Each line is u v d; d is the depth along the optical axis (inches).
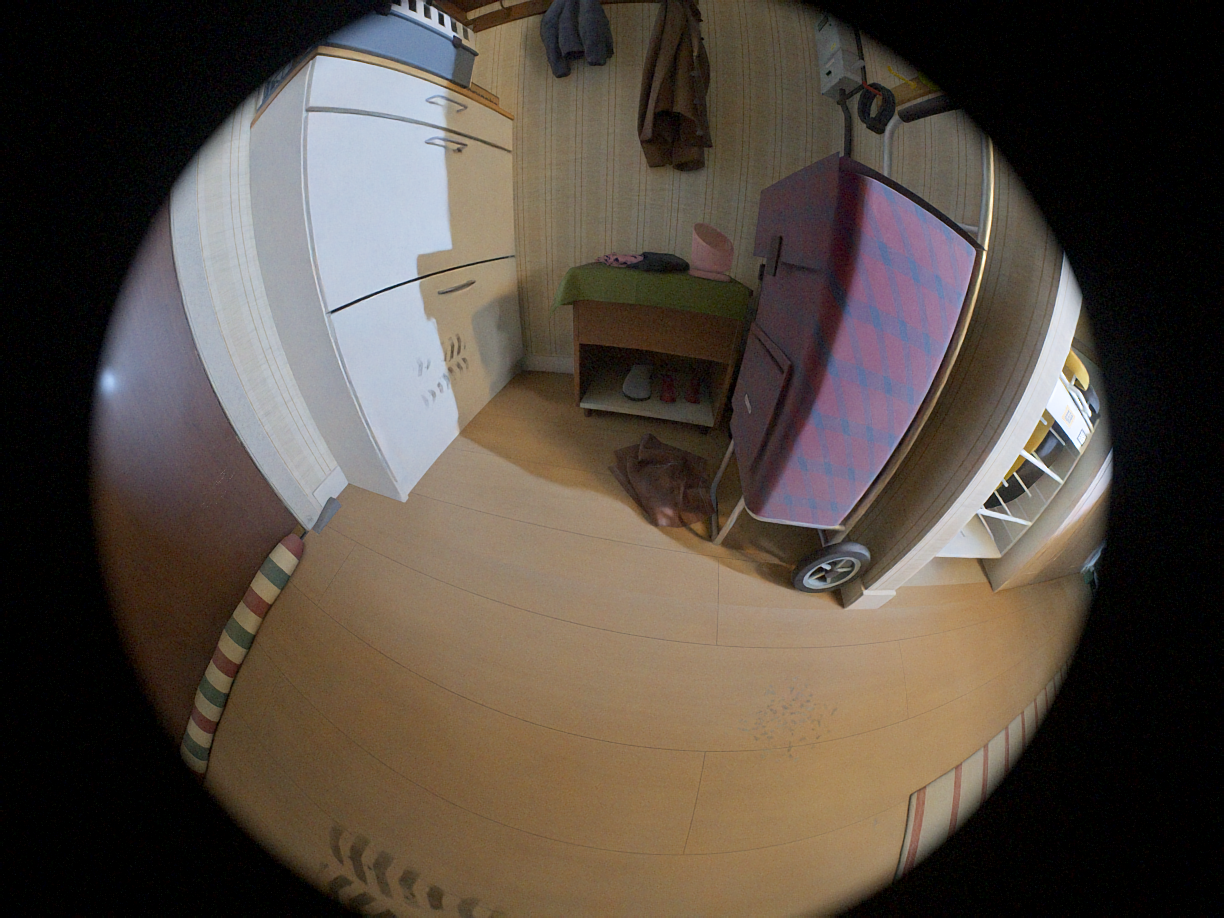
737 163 21.42
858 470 12.94
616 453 32.32
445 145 14.93
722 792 9.67
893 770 6.52
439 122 12.45
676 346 28.15
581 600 20.32
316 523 22.78
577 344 30.34
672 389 35.98
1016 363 4.28
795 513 16.18
